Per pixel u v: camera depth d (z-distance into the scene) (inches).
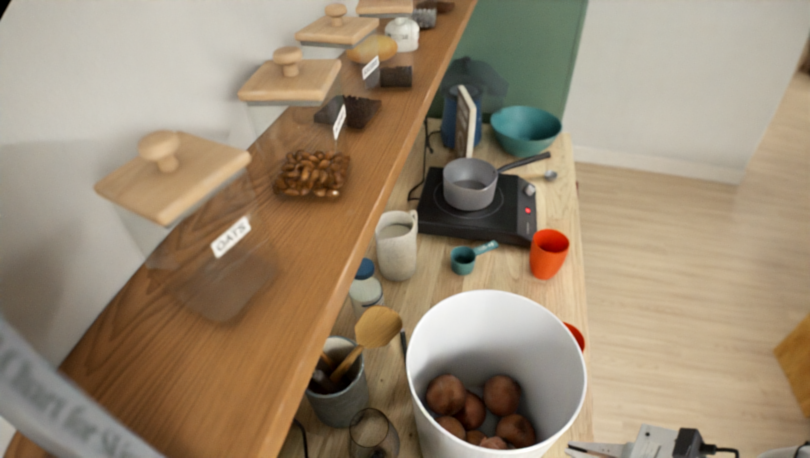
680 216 102.98
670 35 91.93
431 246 45.14
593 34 96.51
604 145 116.09
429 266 43.00
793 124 143.07
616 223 101.13
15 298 10.95
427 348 26.63
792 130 139.39
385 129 23.57
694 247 94.81
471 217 45.09
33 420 5.55
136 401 11.90
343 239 17.03
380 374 34.28
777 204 106.81
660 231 98.93
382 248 37.78
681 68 96.41
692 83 98.12
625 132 111.87
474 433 27.84
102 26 12.48
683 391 69.05
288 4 23.92
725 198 108.52
